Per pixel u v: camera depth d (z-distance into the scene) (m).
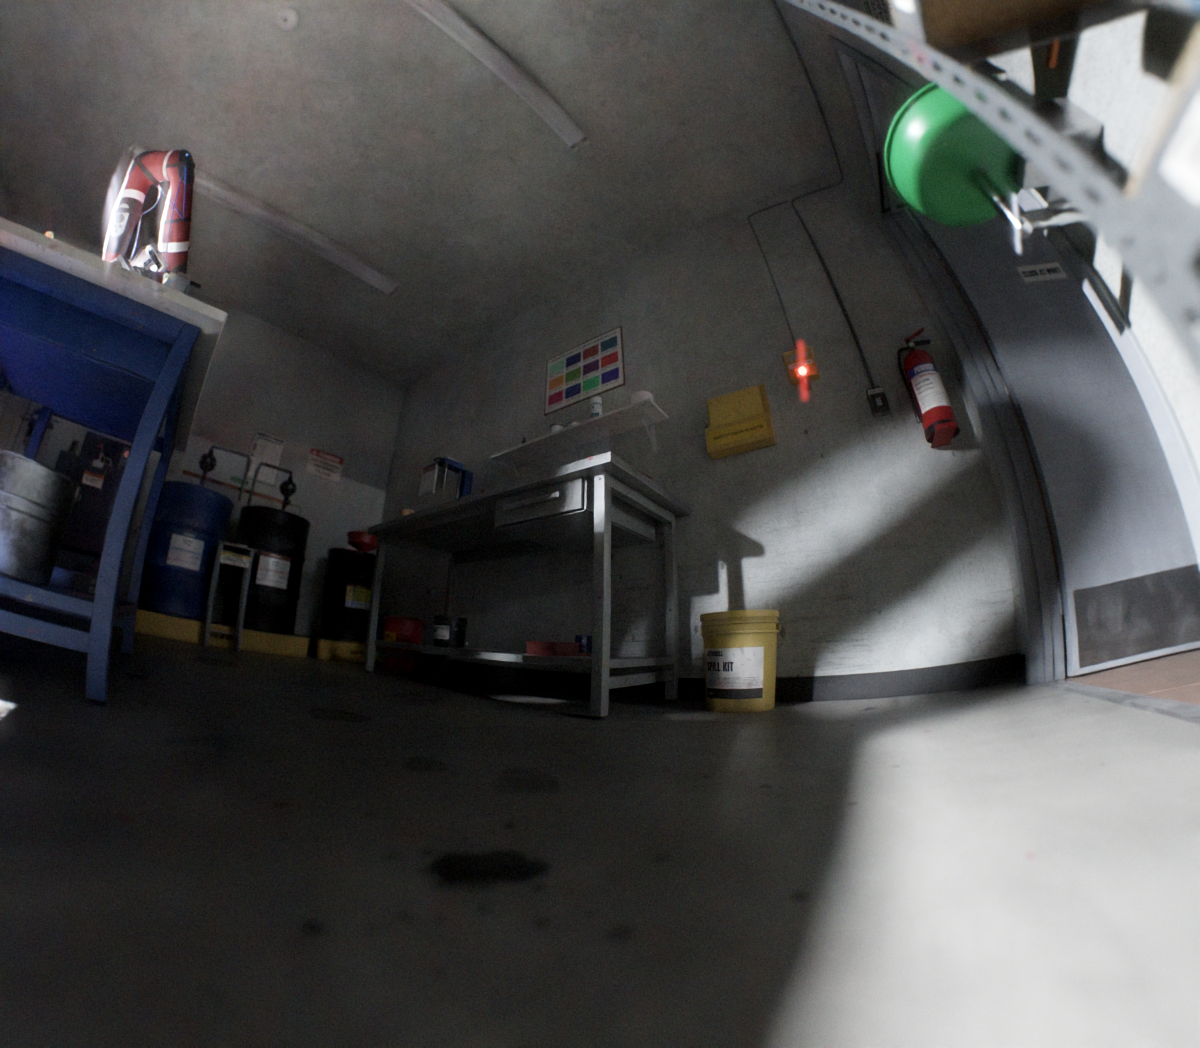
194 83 1.074
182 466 2.623
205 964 0.111
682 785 0.605
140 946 0.097
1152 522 0.497
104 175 1.338
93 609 0.506
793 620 1.543
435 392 4.010
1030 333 0.876
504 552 2.625
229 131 1.474
